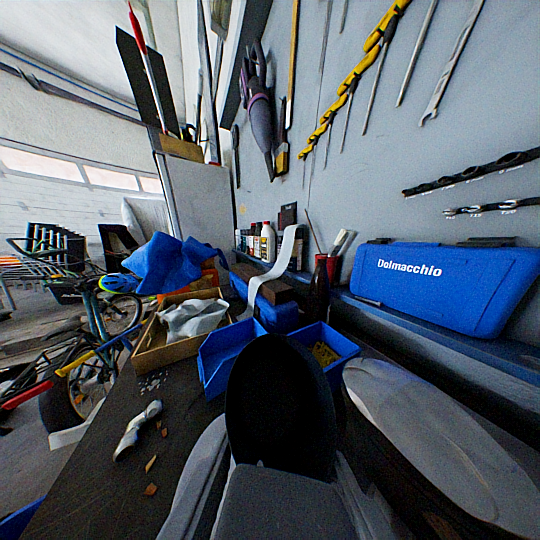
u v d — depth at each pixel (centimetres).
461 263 26.0
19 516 65.8
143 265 75.6
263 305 46.2
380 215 38.4
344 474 9.5
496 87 26.8
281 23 62.3
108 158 360.5
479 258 25.0
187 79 267.4
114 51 277.5
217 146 176.5
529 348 26.1
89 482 23.3
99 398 115.3
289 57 59.9
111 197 370.1
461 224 29.1
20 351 166.6
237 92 94.3
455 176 29.0
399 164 34.8
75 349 96.0
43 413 76.7
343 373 16.6
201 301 59.8
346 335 42.8
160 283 82.2
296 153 61.1
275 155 68.3
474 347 25.3
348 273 47.8
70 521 21.4
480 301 25.4
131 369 37.2
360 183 41.5
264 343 15.5
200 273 86.4
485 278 24.7
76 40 275.7
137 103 159.1
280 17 62.5
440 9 31.2
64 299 234.2
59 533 21.0
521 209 25.6
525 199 25.1
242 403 17.1
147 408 27.4
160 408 27.7
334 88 45.9
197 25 158.8
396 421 12.7
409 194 33.3
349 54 42.5
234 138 112.4
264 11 67.4
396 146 35.0
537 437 28.5
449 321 28.2
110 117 352.1
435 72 31.1
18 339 167.0
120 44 151.0
